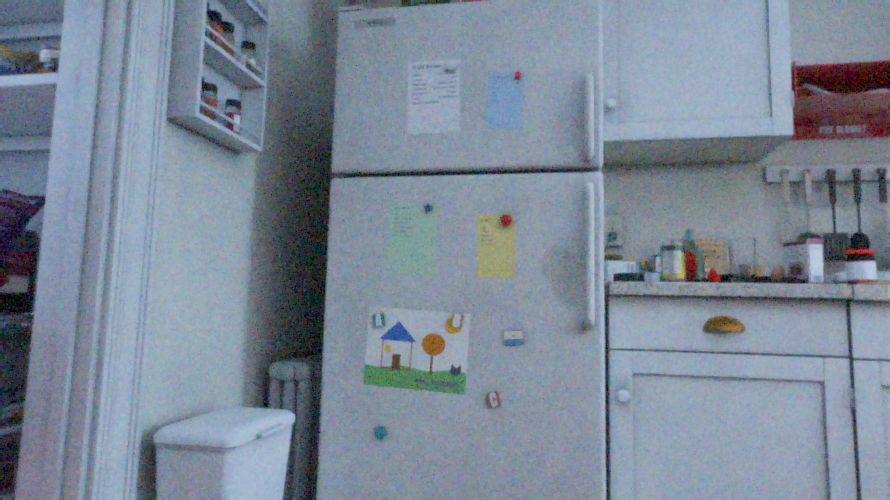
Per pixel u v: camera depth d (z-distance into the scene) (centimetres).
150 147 122.8
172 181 132.2
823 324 144.8
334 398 151.4
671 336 151.1
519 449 141.2
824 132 204.2
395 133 156.4
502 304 145.9
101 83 115.7
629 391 151.5
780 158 206.5
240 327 160.9
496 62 153.3
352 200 156.6
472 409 144.4
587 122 141.8
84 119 114.2
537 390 141.9
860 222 195.0
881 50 204.3
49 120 142.7
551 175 147.3
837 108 187.8
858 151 202.0
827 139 204.3
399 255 152.3
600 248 143.0
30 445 109.5
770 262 203.3
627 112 187.3
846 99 179.9
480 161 151.1
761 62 181.3
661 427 149.9
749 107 180.4
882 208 194.6
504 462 141.5
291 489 165.5
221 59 141.6
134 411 117.9
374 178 156.3
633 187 214.9
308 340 205.3
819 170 202.2
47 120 142.8
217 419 130.4
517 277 145.9
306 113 203.2
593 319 136.7
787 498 142.8
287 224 188.9
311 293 207.7
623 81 188.6
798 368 144.8
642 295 155.0
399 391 148.3
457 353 146.6
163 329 129.3
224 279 153.0
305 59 202.3
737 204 207.4
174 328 133.0
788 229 203.4
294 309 194.2
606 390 159.2
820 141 204.6
